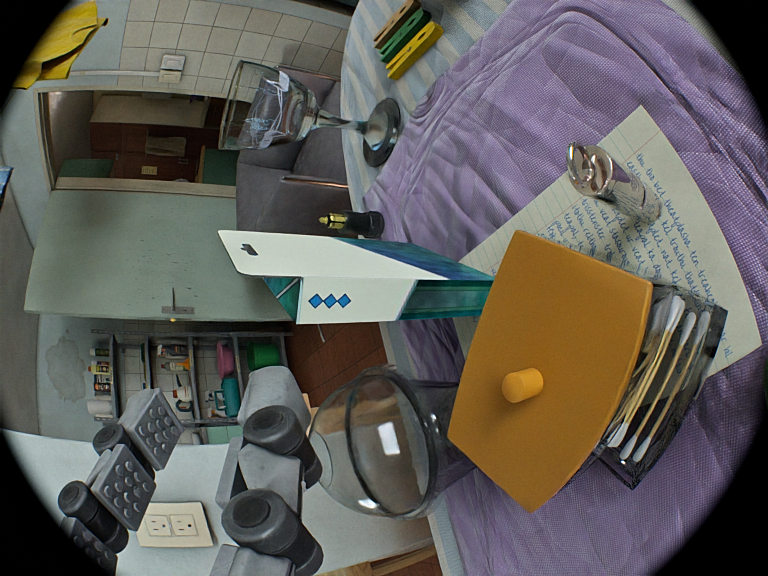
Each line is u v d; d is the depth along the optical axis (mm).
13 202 1557
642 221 140
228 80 1614
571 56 168
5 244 1485
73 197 1795
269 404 83
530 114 198
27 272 1949
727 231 102
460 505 228
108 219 1887
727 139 96
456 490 234
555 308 109
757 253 88
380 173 338
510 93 210
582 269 101
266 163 1800
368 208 354
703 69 98
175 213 2170
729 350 98
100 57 1161
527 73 197
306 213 1346
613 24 138
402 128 313
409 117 305
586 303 99
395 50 317
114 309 1675
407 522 556
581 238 172
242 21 1334
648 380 127
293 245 212
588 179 100
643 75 131
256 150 1742
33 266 1453
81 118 2905
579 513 149
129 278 1808
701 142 109
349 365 2262
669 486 109
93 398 2246
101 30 1034
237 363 2766
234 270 2195
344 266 184
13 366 1524
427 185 282
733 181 97
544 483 103
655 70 124
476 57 233
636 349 84
